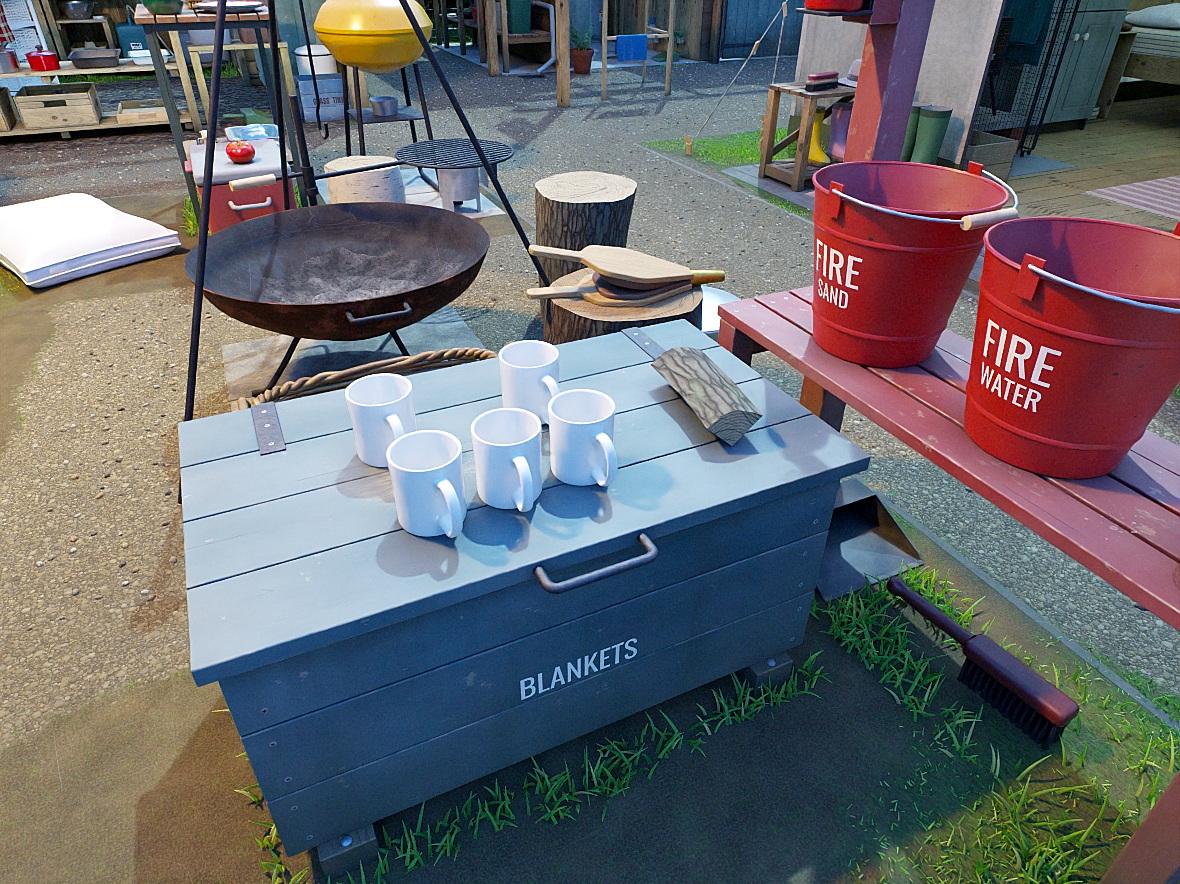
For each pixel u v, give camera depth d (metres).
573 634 0.973
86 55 4.427
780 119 5.005
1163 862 0.862
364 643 0.825
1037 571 1.461
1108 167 3.990
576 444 0.914
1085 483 0.963
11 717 1.172
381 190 2.748
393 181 2.763
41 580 1.418
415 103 5.356
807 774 1.104
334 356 2.163
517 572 0.829
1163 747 1.139
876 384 1.171
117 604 1.369
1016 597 1.402
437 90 5.799
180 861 0.993
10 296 2.503
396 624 0.832
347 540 0.861
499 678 0.952
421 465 0.900
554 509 0.910
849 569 1.458
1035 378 0.909
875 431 1.869
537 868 0.990
